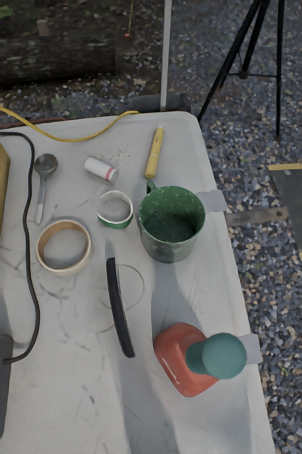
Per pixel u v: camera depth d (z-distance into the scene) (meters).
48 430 0.317
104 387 0.342
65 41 1.548
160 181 0.484
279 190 1.364
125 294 0.398
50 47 1.542
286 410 0.938
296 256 1.215
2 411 0.312
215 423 0.323
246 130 1.551
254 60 1.910
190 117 0.557
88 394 0.338
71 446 0.310
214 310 0.387
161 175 0.490
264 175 1.424
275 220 1.292
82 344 0.366
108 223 0.431
